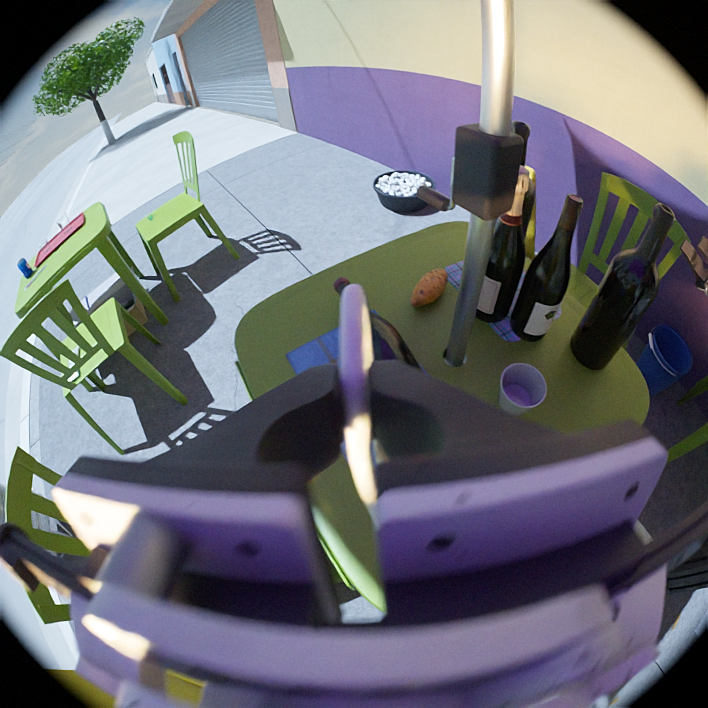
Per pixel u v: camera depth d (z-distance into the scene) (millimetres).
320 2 1490
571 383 534
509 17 138
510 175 285
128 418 1400
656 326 1116
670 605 597
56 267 1051
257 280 1818
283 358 624
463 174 305
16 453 406
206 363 1534
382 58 1648
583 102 896
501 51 173
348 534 445
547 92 1016
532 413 515
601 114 863
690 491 874
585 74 765
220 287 1827
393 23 1317
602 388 519
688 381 1121
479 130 259
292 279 1788
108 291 1723
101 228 1143
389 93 1874
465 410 70
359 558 423
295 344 639
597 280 1472
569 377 541
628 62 515
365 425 102
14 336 622
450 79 1413
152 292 1905
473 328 621
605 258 941
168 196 2784
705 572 150
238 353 642
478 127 265
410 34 1318
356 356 98
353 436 103
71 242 1163
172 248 2165
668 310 1113
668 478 951
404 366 99
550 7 566
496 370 567
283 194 2370
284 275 1814
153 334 1690
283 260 1891
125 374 1555
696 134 469
